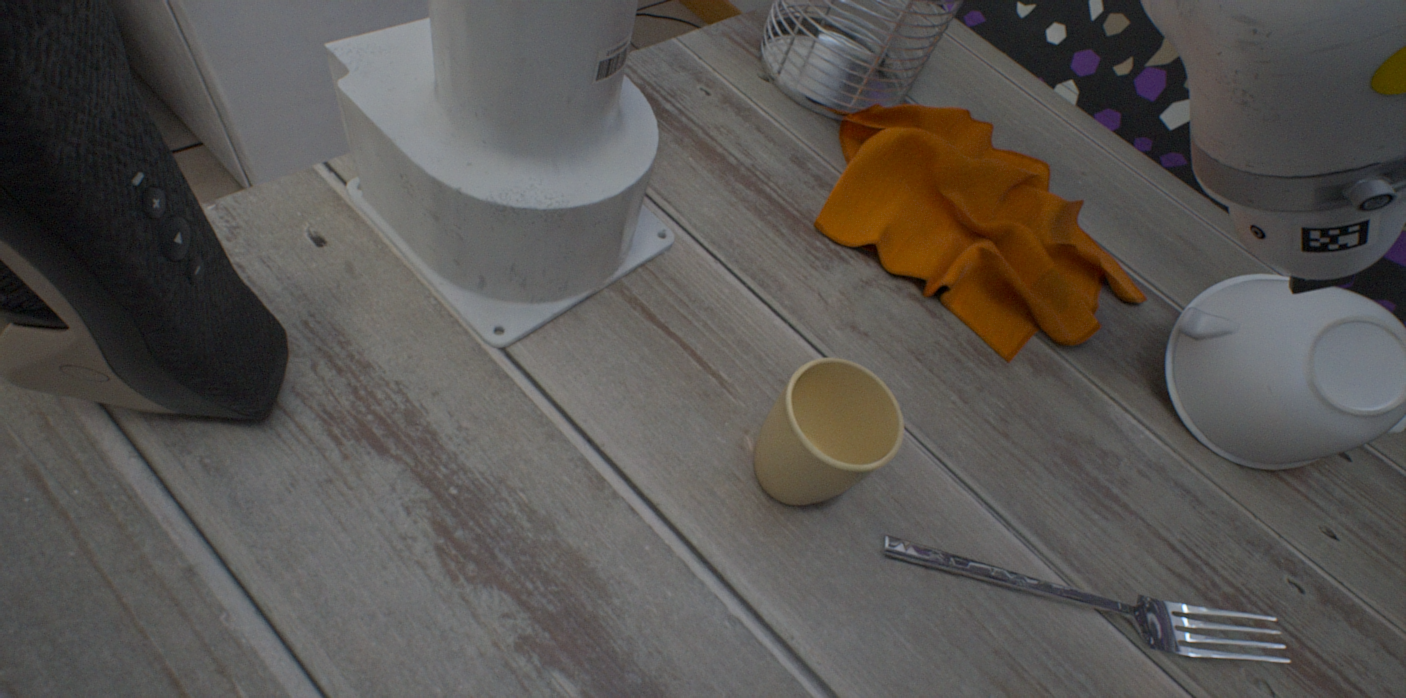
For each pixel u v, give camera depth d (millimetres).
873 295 409
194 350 218
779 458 283
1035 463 372
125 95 170
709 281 380
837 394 308
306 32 957
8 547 232
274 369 261
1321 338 362
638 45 1754
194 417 268
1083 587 337
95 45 153
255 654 233
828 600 298
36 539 235
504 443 297
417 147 276
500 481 287
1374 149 224
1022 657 308
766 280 392
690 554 293
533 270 310
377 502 270
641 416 322
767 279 392
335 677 235
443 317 322
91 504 244
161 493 251
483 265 306
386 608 250
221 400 242
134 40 1108
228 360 234
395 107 285
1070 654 316
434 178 270
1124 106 587
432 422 293
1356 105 211
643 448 314
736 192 426
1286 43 202
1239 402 383
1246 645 323
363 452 279
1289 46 202
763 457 298
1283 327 371
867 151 445
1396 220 257
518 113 259
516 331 323
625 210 311
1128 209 541
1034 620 320
